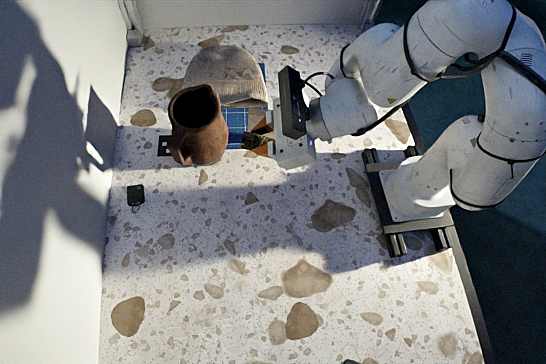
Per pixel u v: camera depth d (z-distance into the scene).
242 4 0.970
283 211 0.754
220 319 0.638
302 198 0.773
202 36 1.003
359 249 0.725
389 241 0.717
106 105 0.756
